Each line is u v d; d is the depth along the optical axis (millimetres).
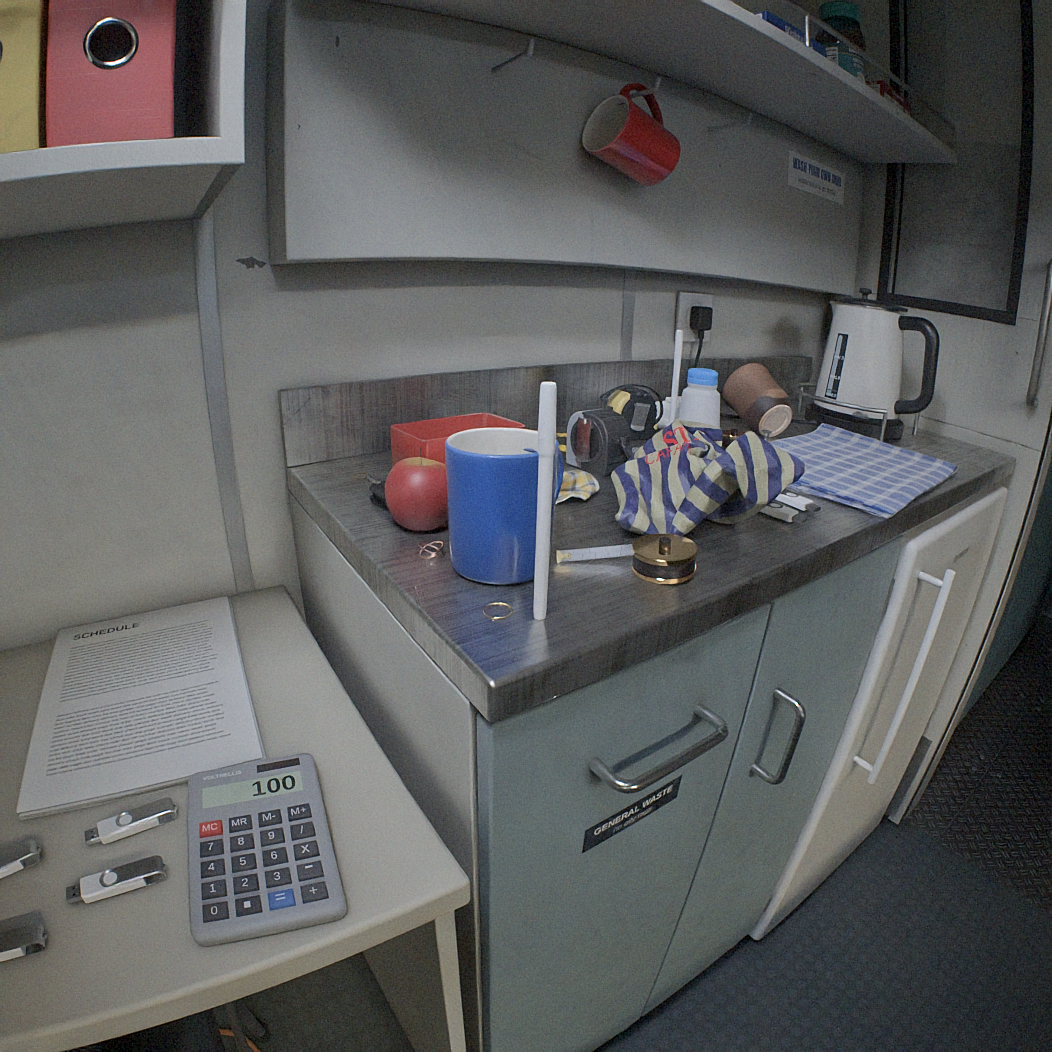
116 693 509
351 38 478
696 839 582
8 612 563
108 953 284
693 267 812
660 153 623
